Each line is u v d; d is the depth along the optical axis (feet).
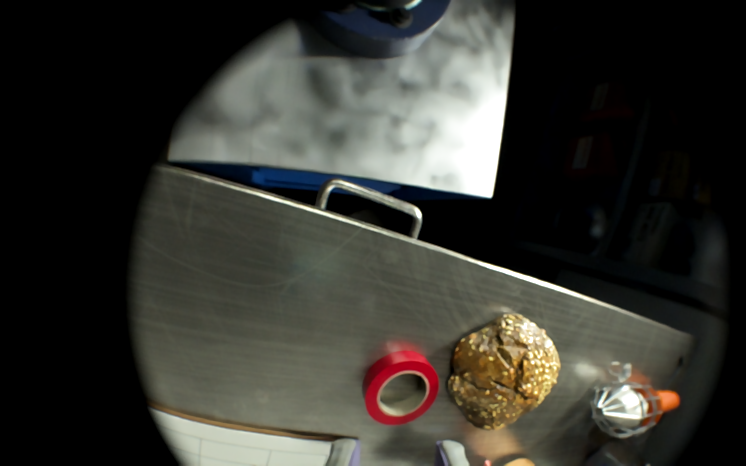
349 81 0.914
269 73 0.805
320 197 0.805
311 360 0.602
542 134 3.829
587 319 0.960
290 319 0.559
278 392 0.592
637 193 2.368
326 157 0.965
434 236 3.636
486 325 0.749
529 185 3.540
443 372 0.763
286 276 0.532
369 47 0.834
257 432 0.587
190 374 0.503
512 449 1.020
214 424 0.541
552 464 1.206
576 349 0.986
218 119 0.788
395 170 1.076
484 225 3.889
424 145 1.091
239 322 0.519
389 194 2.603
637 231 2.341
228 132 0.814
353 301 0.602
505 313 0.790
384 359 0.659
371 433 0.728
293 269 0.534
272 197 0.484
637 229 2.345
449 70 1.034
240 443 0.573
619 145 3.060
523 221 3.656
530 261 4.426
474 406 0.763
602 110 3.096
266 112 0.843
